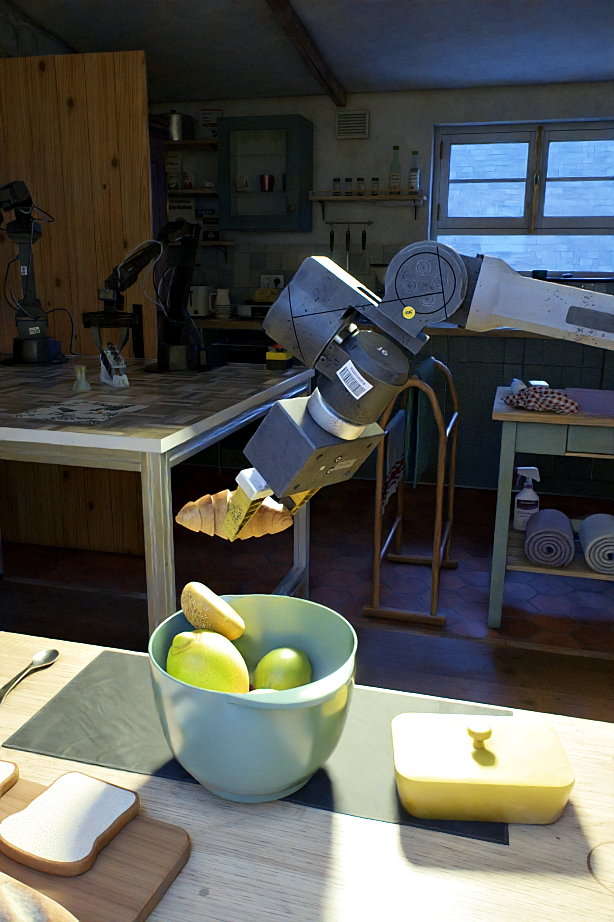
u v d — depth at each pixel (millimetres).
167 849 647
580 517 3870
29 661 983
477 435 4209
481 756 722
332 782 758
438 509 2607
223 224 4566
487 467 4238
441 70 4075
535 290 537
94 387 2085
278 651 806
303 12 3464
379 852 670
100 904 592
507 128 4416
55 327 3128
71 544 3373
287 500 722
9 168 3001
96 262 3018
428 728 764
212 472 4637
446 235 4652
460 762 713
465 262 550
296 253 4796
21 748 807
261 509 699
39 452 1603
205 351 2463
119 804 682
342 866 655
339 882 638
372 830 696
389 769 779
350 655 776
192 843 679
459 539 3552
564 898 623
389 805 727
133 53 2782
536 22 3466
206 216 4690
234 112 4693
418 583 3064
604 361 3942
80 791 699
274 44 3830
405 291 548
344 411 594
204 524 701
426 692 2290
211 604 763
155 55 4035
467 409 4188
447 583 3066
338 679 678
